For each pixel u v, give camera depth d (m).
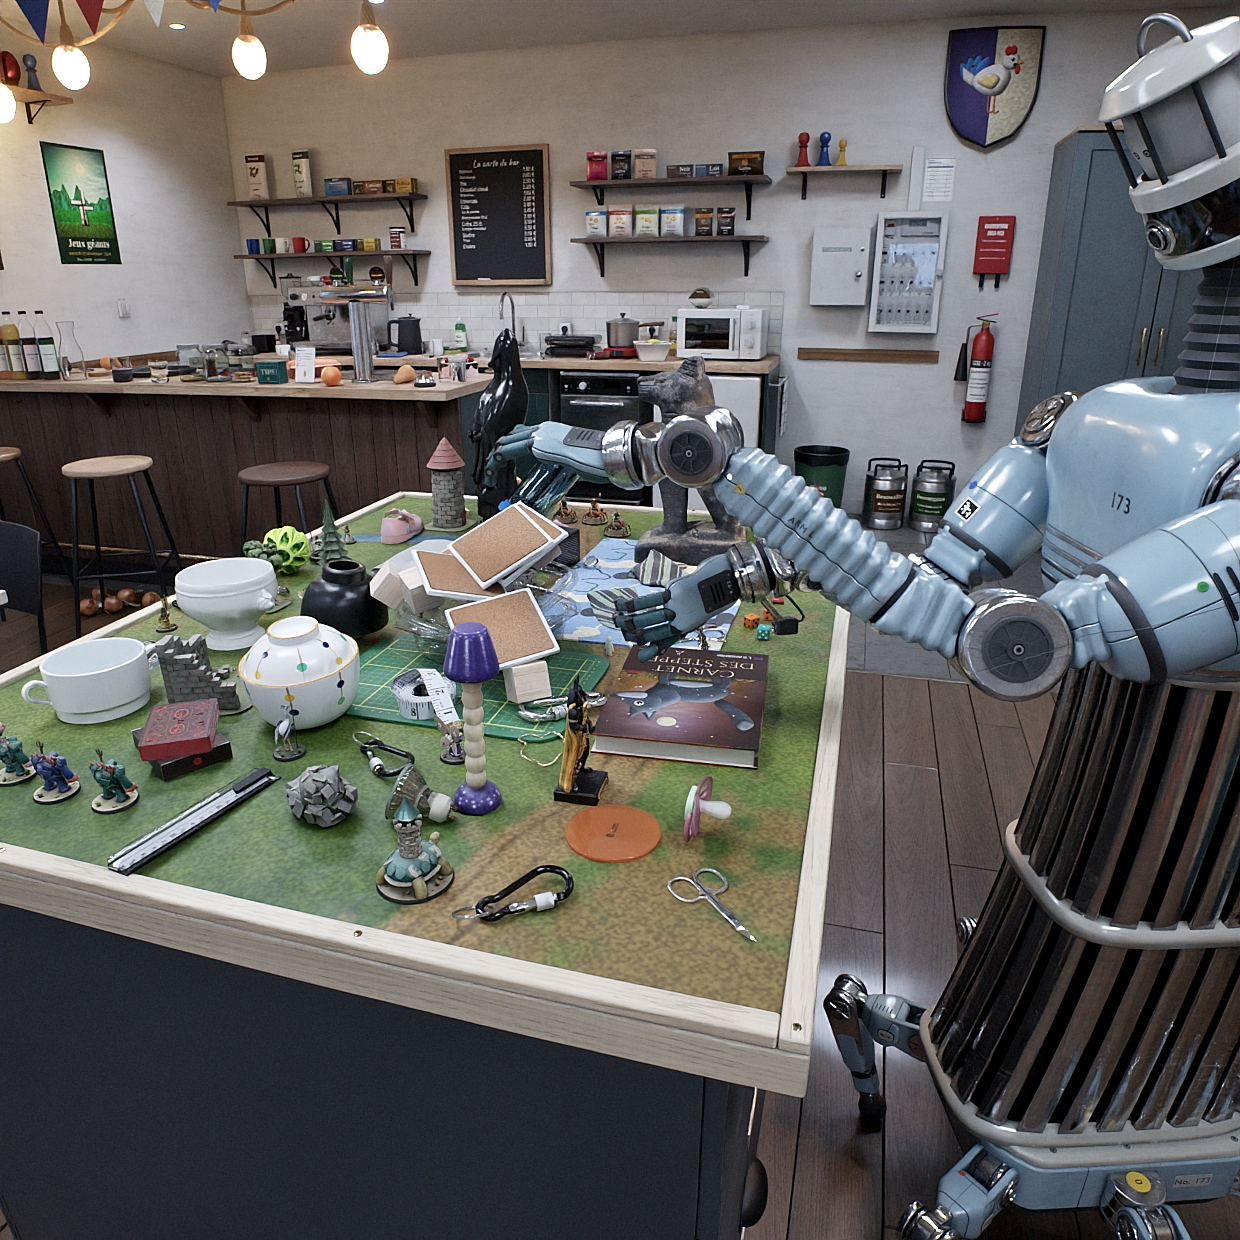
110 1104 0.856
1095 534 0.926
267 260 5.800
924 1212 1.062
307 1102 0.758
